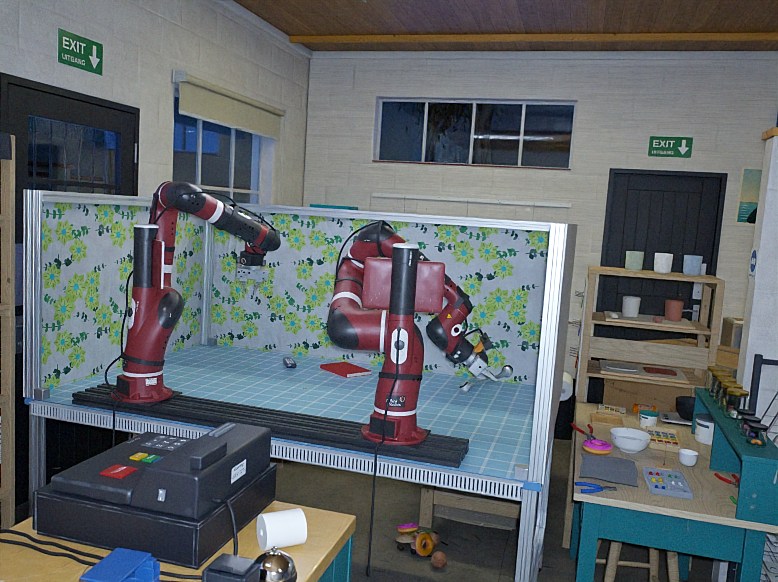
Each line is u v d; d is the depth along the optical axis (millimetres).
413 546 3317
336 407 2628
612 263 5342
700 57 4933
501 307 3189
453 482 2036
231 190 4910
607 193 5234
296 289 3478
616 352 3308
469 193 5520
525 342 3172
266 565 1201
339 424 2310
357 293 2371
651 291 5291
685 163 5070
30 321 2466
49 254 2558
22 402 3071
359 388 2930
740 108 4937
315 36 5202
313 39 5209
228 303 3596
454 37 4923
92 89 3317
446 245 3236
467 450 2209
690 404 3031
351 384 2988
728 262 5052
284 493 3899
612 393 4269
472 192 5514
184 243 3399
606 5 4058
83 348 2780
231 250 3563
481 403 2815
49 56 3041
